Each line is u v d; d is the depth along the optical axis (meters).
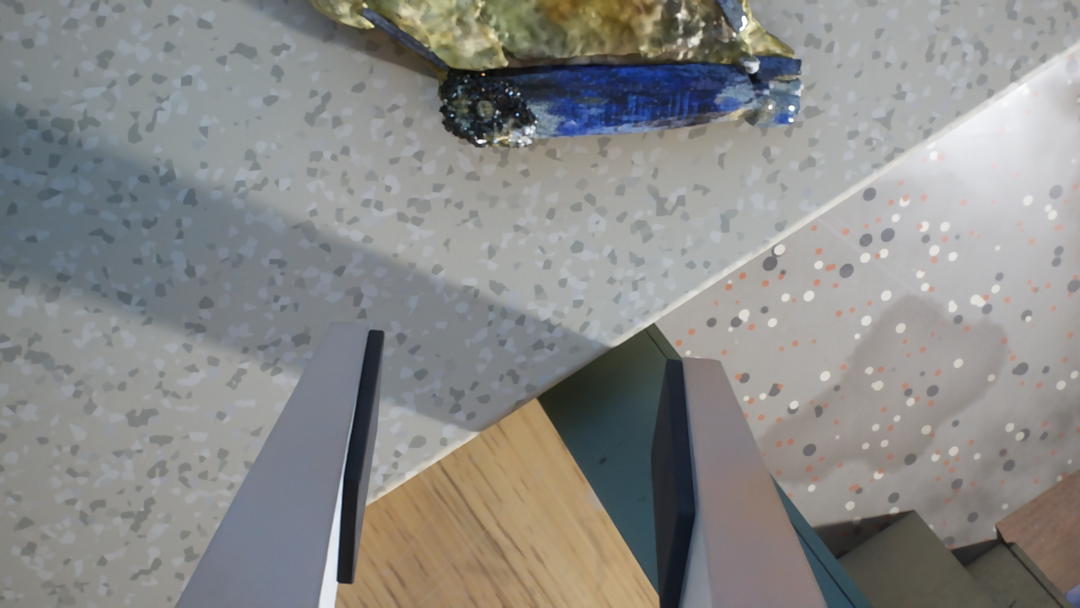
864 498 1.597
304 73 0.365
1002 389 1.591
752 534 0.208
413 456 0.412
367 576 0.484
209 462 0.397
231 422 0.394
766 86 0.384
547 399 0.447
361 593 0.486
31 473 0.385
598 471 0.420
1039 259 1.542
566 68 0.367
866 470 1.584
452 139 0.381
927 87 0.410
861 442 1.569
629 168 0.396
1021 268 1.540
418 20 0.351
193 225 0.372
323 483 0.208
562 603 0.507
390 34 0.351
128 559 0.401
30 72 0.349
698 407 0.232
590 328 0.411
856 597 0.359
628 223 0.402
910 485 1.606
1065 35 0.415
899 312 1.521
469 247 0.393
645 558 0.393
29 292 0.368
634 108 0.374
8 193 0.357
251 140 0.368
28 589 0.397
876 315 1.515
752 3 0.388
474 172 0.386
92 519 0.394
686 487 0.219
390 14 0.349
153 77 0.356
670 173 0.400
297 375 0.394
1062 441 1.638
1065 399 1.618
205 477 0.398
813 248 1.468
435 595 0.493
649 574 0.389
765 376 1.508
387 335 0.396
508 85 0.360
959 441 1.602
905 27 0.402
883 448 1.579
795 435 1.544
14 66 0.347
